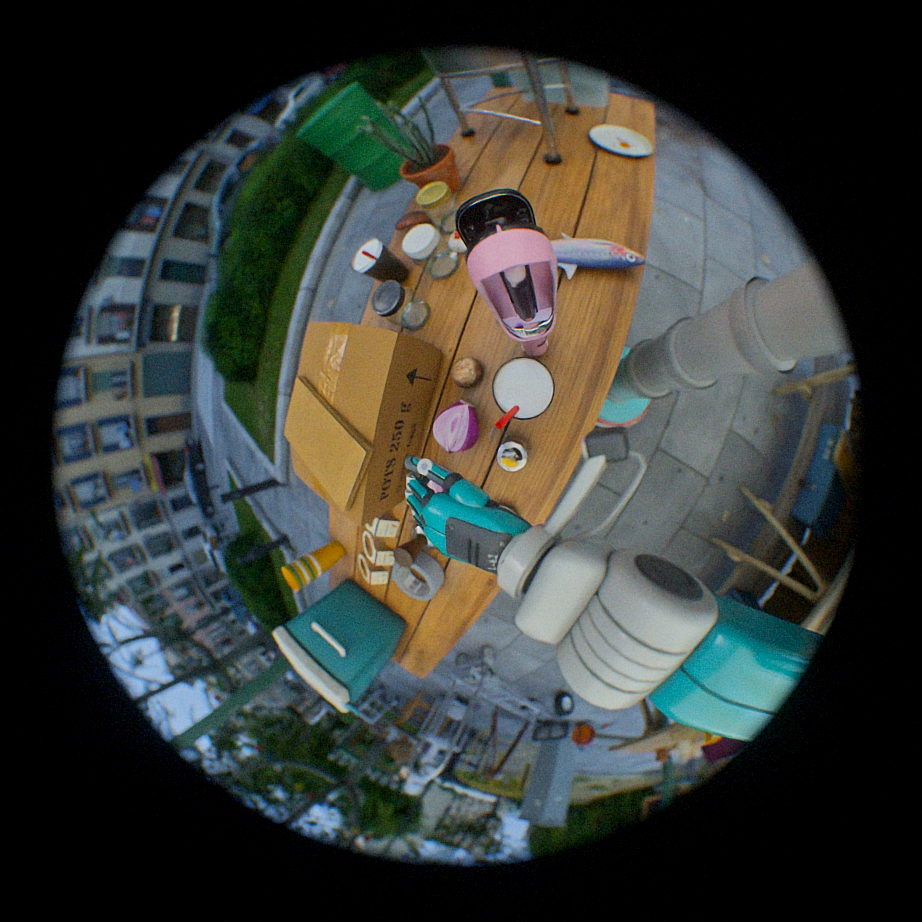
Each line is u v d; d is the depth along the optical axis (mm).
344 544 586
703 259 477
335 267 1383
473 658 1619
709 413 689
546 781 754
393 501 406
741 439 609
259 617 2928
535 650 1339
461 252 307
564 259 235
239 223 852
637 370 436
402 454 369
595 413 289
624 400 742
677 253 546
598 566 74
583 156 156
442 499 135
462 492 133
